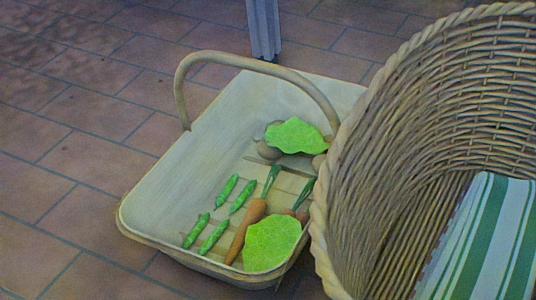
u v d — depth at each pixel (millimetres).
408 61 565
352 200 523
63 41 1046
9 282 671
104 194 766
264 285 617
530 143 701
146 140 841
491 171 768
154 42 1031
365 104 494
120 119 878
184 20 1081
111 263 684
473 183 695
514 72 650
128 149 828
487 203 677
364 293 627
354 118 475
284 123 791
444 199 723
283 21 1064
